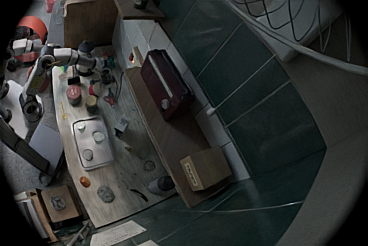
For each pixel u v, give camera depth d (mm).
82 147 851
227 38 456
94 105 921
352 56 201
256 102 441
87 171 807
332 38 228
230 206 351
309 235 106
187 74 632
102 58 1195
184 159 523
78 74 961
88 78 1066
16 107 595
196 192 520
